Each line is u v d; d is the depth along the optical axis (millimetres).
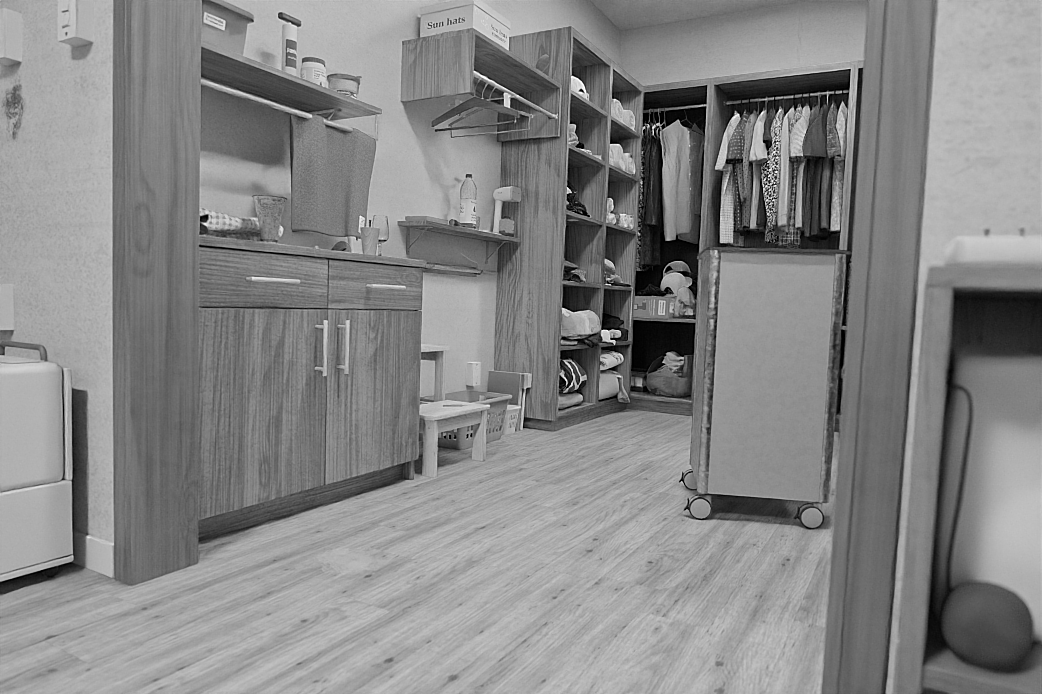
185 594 1576
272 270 1995
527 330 3801
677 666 1340
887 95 822
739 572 1836
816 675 1323
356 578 1705
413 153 3194
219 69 2158
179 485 1696
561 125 3651
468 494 2487
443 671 1292
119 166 1558
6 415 1505
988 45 781
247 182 2425
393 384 2492
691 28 4912
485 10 3045
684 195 4695
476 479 2701
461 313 3613
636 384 4866
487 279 3807
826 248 4540
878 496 845
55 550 1611
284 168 2561
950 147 803
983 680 547
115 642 1347
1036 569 605
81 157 1650
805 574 1837
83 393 1687
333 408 2242
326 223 2433
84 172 1647
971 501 631
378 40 2944
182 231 1659
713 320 2230
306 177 2340
